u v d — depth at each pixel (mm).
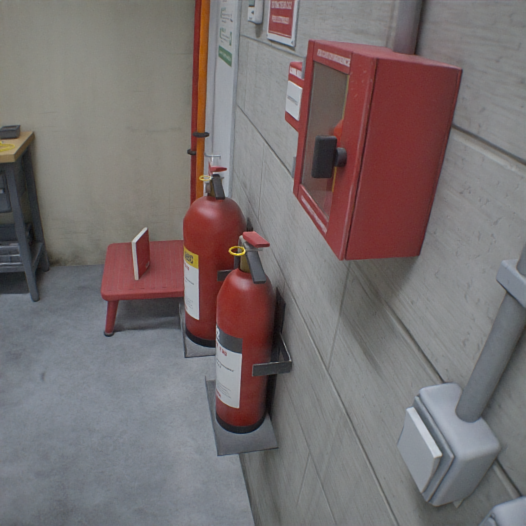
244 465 1503
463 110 327
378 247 389
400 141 341
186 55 2197
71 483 1436
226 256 1103
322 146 351
